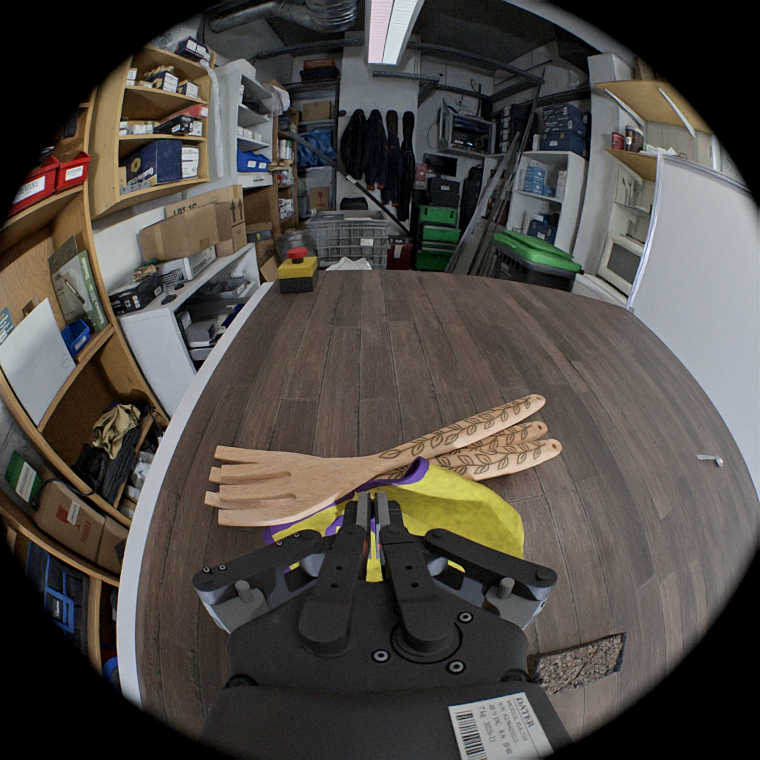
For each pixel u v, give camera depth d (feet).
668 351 1.513
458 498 0.595
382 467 0.594
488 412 0.731
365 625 0.166
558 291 2.054
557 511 0.605
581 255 4.151
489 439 0.703
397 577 0.219
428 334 1.271
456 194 8.980
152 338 2.057
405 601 0.179
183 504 0.561
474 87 5.699
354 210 7.191
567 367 1.143
